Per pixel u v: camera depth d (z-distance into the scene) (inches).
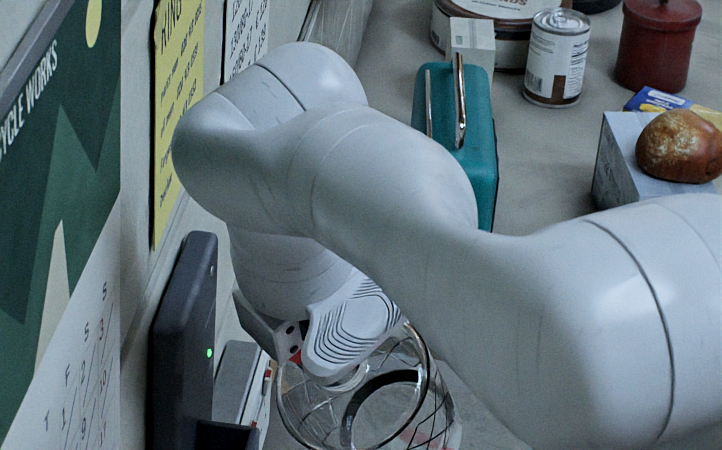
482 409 72.09
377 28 100.29
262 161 34.96
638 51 94.85
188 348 47.36
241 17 54.89
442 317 28.64
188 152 36.70
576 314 25.56
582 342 25.47
